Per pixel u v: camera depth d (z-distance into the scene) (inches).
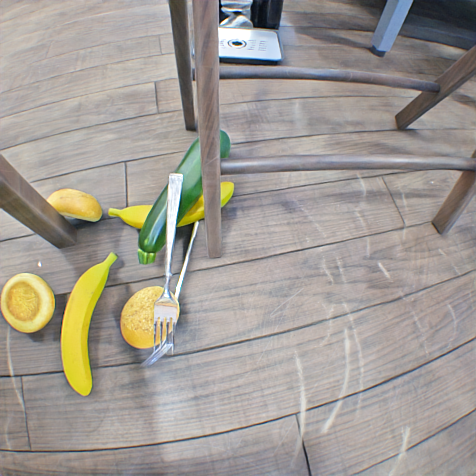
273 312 13.92
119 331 13.17
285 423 11.77
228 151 14.38
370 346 13.33
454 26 32.60
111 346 12.84
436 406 11.97
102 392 11.92
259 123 19.07
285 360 12.98
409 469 10.63
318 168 11.30
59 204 12.83
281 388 12.44
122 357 12.67
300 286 14.52
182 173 13.40
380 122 20.03
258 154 17.91
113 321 13.34
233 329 13.50
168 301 11.80
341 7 29.17
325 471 10.80
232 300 14.09
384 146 18.97
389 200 17.02
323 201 16.70
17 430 10.64
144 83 20.64
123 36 23.72
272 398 12.24
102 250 14.82
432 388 12.38
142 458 10.80
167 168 17.16
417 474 10.48
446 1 39.06
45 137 18.10
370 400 12.21
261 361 12.93
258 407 12.05
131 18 25.42
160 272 14.50
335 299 14.30
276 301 14.15
